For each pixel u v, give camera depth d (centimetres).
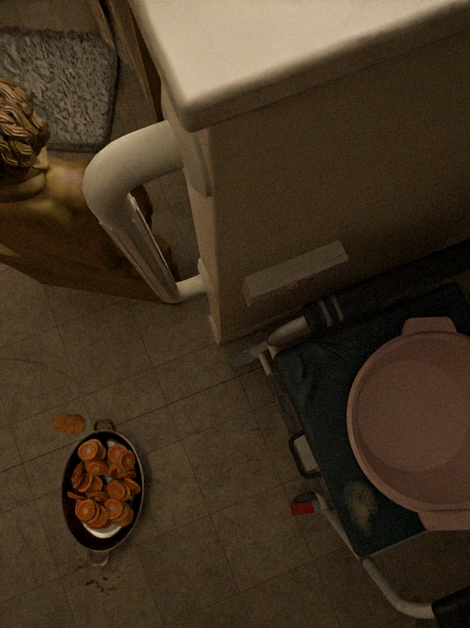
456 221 87.0
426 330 74.9
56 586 130.2
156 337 140.8
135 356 139.9
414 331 74.9
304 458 88.9
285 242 48.5
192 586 130.2
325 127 25.5
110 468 129.7
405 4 17.3
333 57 17.4
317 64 17.4
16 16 157.0
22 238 85.8
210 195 28.7
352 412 74.0
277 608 129.4
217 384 138.7
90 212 77.9
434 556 131.5
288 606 129.5
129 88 153.1
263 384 138.7
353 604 129.6
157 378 138.9
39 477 134.6
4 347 140.3
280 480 134.5
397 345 75.7
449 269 68.6
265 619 129.0
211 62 17.0
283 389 108.9
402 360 84.8
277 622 128.8
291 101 21.4
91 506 125.7
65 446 135.9
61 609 129.3
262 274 57.6
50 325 141.3
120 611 129.2
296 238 48.7
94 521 125.6
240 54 17.0
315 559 131.3
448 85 26.5
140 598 129.7
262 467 135.1
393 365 84.7
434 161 40.8
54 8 157.5
